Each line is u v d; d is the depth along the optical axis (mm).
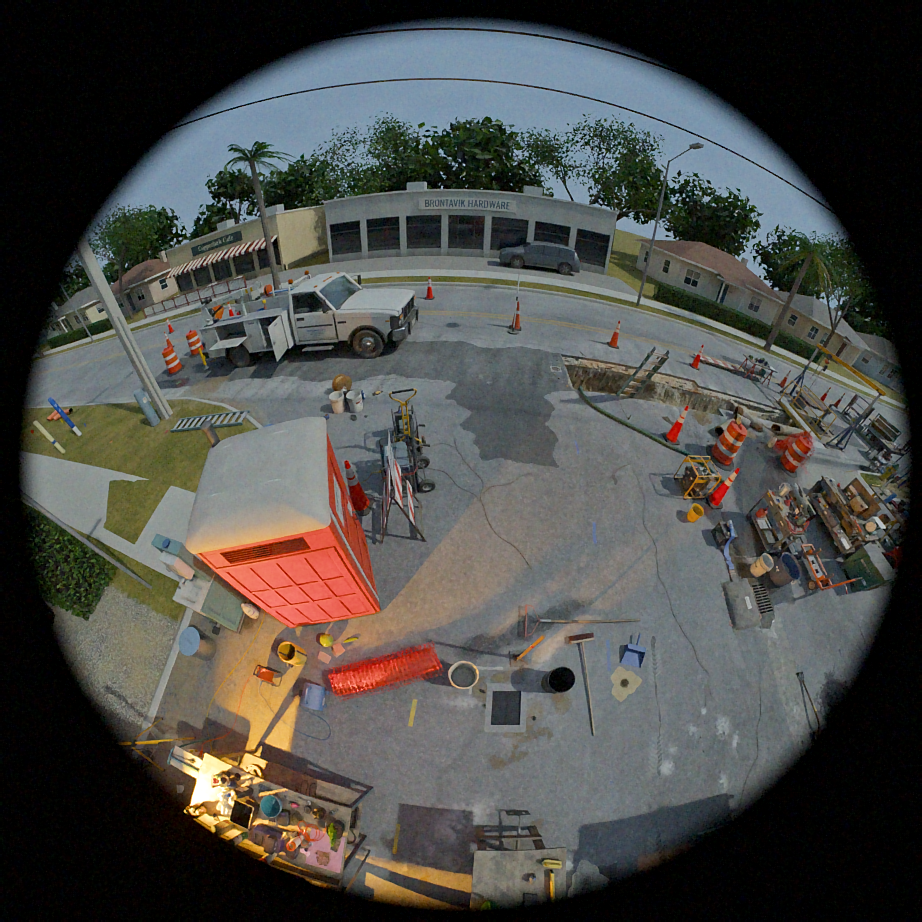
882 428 6496
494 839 1547
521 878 1082
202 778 1284
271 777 1763
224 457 2074
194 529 1701
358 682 2641
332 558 2314
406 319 7569
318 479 2140
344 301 7089
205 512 1741
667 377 8207
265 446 2165
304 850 1089
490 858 1205
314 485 2072
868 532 3055
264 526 1843
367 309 6802
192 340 8367
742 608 3210
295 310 6758
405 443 4663
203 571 2553
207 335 6782
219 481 1905
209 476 1952
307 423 2472
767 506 4287
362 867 1263
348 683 2611
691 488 4892
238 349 7387
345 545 2460
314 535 2070
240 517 1801
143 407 5120
